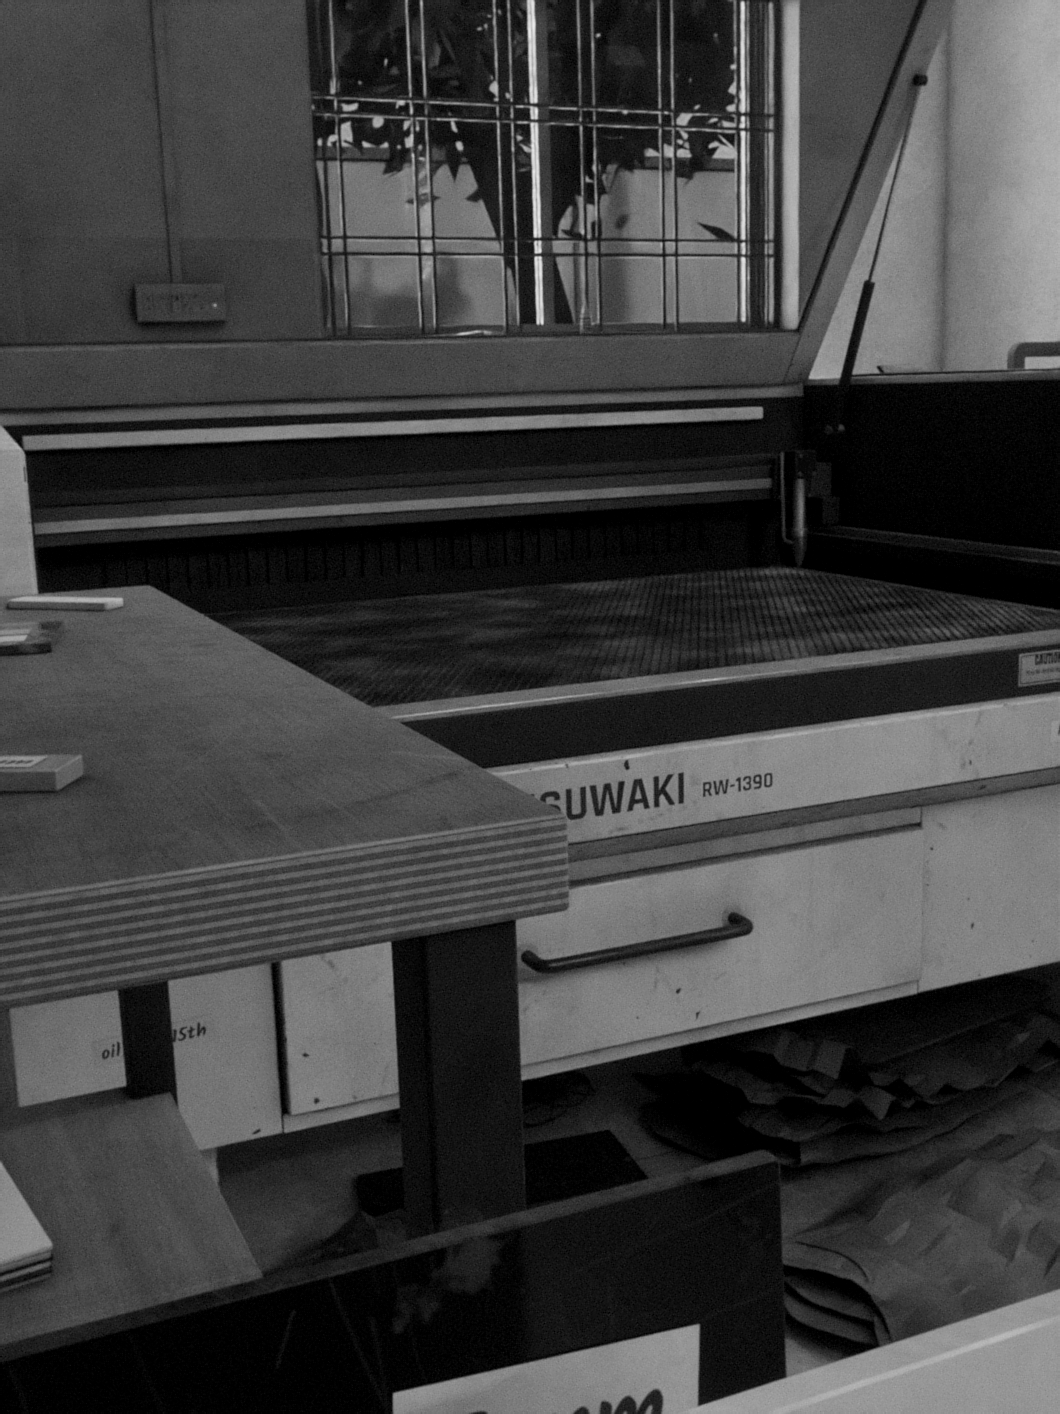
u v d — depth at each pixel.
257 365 2.258
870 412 2.531
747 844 1.675
